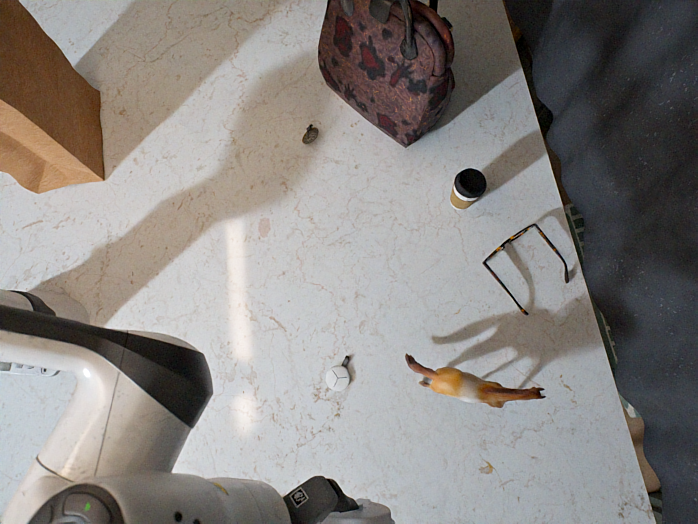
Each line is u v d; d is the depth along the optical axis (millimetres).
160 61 1075
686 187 636
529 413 825
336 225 942
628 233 768
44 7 1130
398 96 858
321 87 1046
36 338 299
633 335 801
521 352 858
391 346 865
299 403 837
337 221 945
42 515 232
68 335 308
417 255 920
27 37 789
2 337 289
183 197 967
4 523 284
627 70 725
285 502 396
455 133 1004
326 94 1040
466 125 1009
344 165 984
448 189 963
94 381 309
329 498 402
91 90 1017
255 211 954
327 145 999
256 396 842
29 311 312
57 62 876
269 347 868
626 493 784
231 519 289
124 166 991
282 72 1060
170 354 329
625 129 739
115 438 298
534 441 811
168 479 271
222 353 866
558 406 828
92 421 300
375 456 808
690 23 600
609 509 777
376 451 810
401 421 825
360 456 808
